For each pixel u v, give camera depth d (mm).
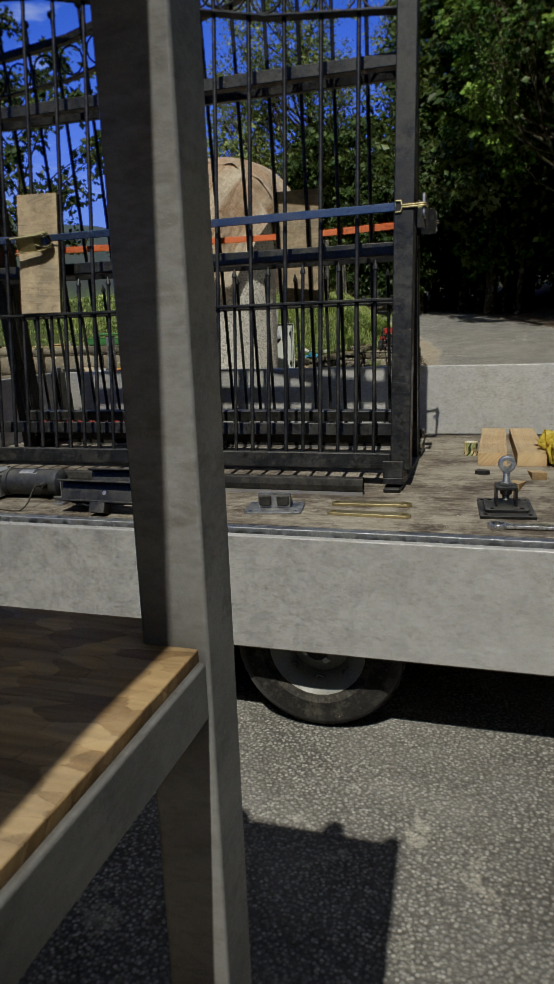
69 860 217
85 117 2417
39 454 2609
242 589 1870
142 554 312
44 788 223
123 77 268
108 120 273
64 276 2514
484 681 2262
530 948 1305
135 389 295
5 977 189
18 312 3040
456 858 1528
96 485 2074
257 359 2825
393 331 2187
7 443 3363
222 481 323
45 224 2492
